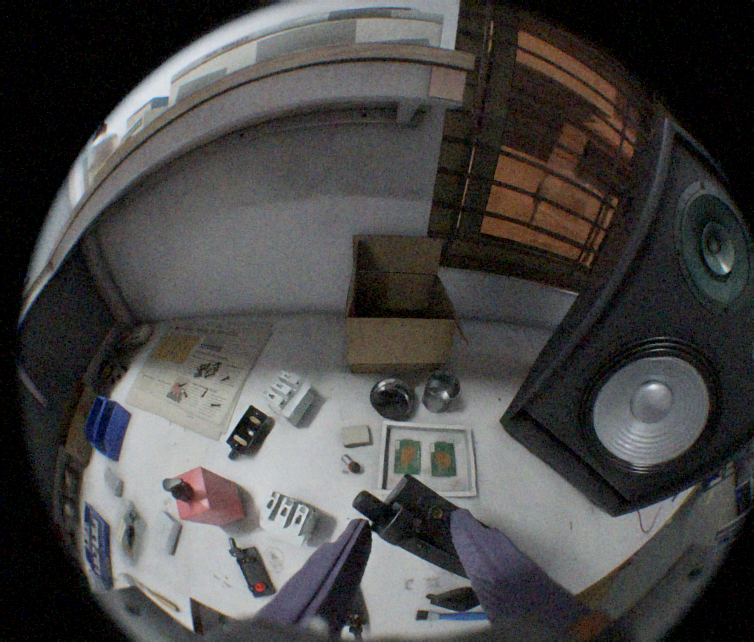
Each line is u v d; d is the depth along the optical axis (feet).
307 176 1.246
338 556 0.240
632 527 1.002
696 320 0.348
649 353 0.585
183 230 1.321
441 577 0.990
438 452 1.465
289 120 0.820
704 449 0.359
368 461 1.433
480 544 0.242
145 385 1.482
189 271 1.683
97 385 1.293
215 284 1.876
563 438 1.207
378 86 0.304
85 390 0.848
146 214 1.007
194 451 1.264
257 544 0.988
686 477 0.481
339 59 0.205
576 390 0.984
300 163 1.154
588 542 1.027
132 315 1.892
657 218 0.330
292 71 0.213
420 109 0.799
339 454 1.442
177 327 2.014
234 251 1.638
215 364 1.727
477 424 1.656
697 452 0.404
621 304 0.635
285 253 1.743
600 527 1.085
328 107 0.737
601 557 0.914
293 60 0.173
